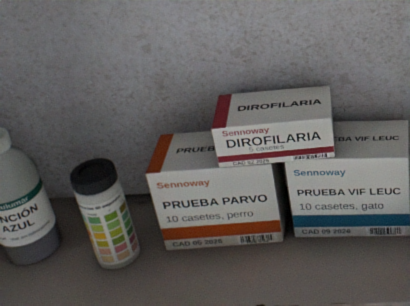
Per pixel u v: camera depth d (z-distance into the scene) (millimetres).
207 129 796
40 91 766
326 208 737
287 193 827
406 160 701
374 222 745
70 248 762
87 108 779
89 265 738
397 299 677
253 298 687
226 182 710
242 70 758
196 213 728
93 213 691
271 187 716
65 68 752
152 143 805
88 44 738
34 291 709
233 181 709
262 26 731
